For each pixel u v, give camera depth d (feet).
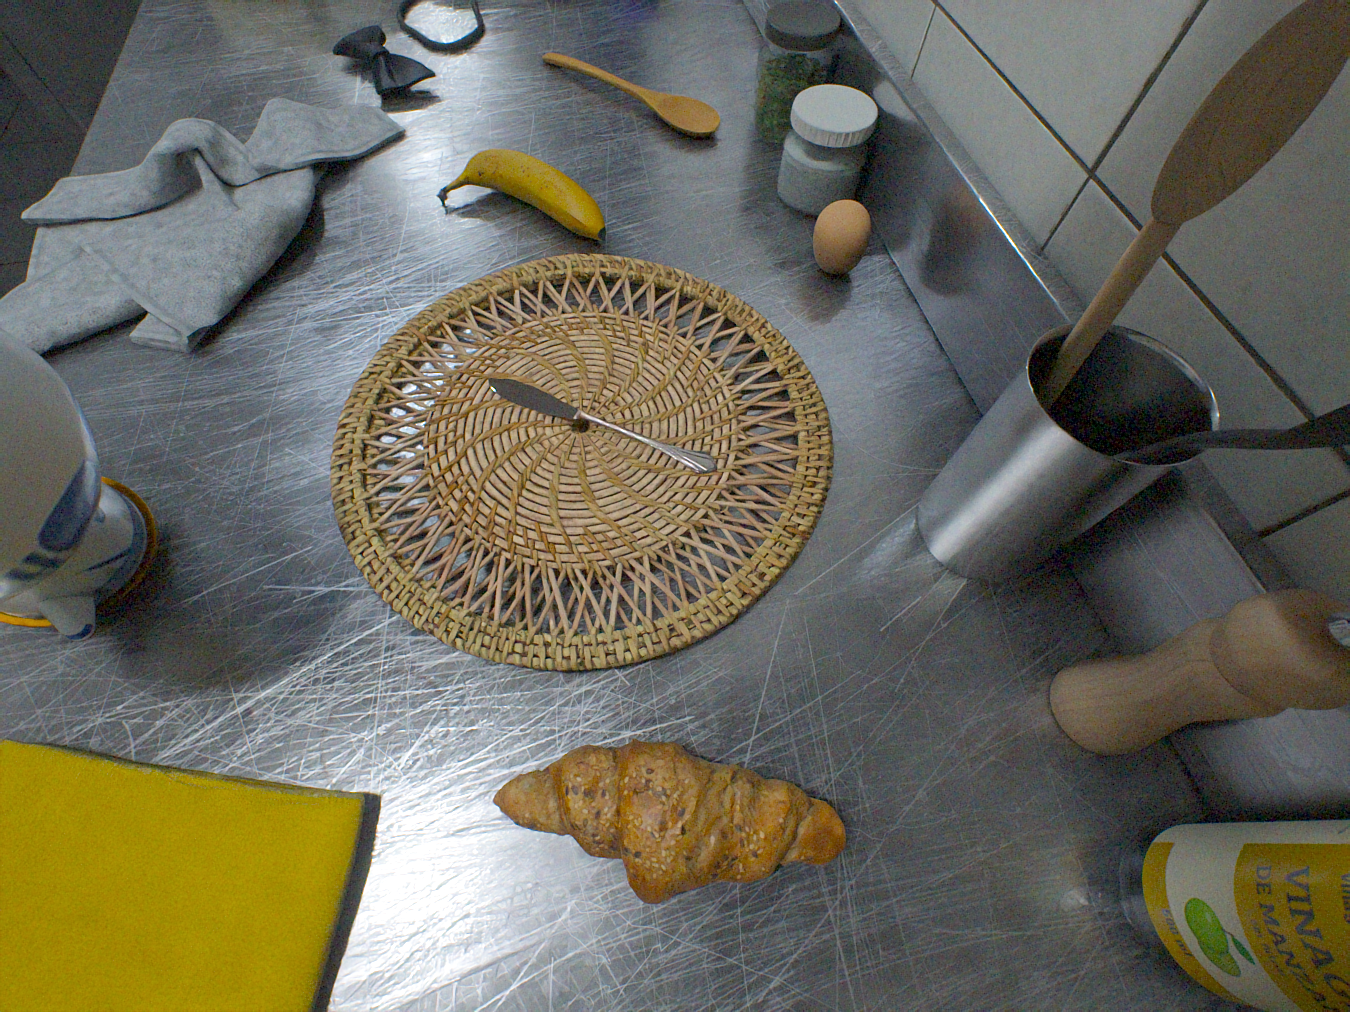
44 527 0.773
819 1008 0.895
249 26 2.258
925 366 1.501
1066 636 1.173
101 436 1.365
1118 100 1.029
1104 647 1.164
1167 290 1.005
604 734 1.075
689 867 0.867
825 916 0.949
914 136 1.482
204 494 1.297
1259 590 0.884
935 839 1.003
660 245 1.703
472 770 1.043
